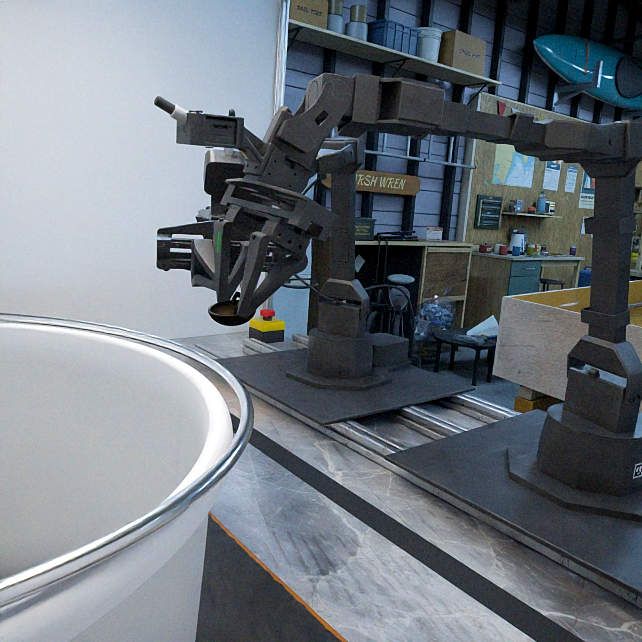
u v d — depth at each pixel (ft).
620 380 2.352
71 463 1.111
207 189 2.197
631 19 22.962
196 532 0.619
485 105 18.385
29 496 1.141
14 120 3.805
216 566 1.912
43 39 3.814
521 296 6.730
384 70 16.068
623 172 2.107
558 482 2.367
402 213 17.572
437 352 15.134
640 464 2.297
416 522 2.274
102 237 4.317
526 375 6.282
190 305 4.881
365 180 15.939
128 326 4.580
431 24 16.340
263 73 4.872
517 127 1.915
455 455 2.637
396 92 1.714
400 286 13.799
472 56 16.163
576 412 2.481
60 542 1.139
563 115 21.056
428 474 2.429
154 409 0.978
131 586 0.438
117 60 4.131
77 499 1.115
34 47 3.791
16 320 1.113
